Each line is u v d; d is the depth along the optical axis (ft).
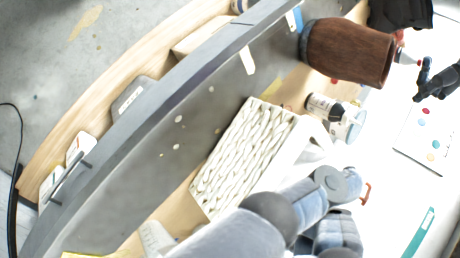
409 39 3.110
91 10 2.471
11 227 1.519
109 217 0.986
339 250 0.181
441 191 1.690
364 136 2.548
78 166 1.348
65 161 2.600
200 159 1.237
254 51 1.120
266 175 0.970
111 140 1.327
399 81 2.747
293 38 1.267
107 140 1.353
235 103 1.211
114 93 2.738
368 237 1.854
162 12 3.224
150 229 1.116
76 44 2.570
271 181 0.941
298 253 0.332
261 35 1.096
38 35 2.081
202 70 1.074
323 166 0.265
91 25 2.589
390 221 1.834
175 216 1.323
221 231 0.174
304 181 0.248
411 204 1.812
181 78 1.398
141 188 1.051
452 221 1.434
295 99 1.587
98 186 0.881
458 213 1.432
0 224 1.531
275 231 0.181
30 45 2.054
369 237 1.849
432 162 1.900
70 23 2.352
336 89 2.003
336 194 0.241
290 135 0.972
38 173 2.336
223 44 1.456
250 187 1.011
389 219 1.852
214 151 1.222
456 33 2.635
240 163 1.102
